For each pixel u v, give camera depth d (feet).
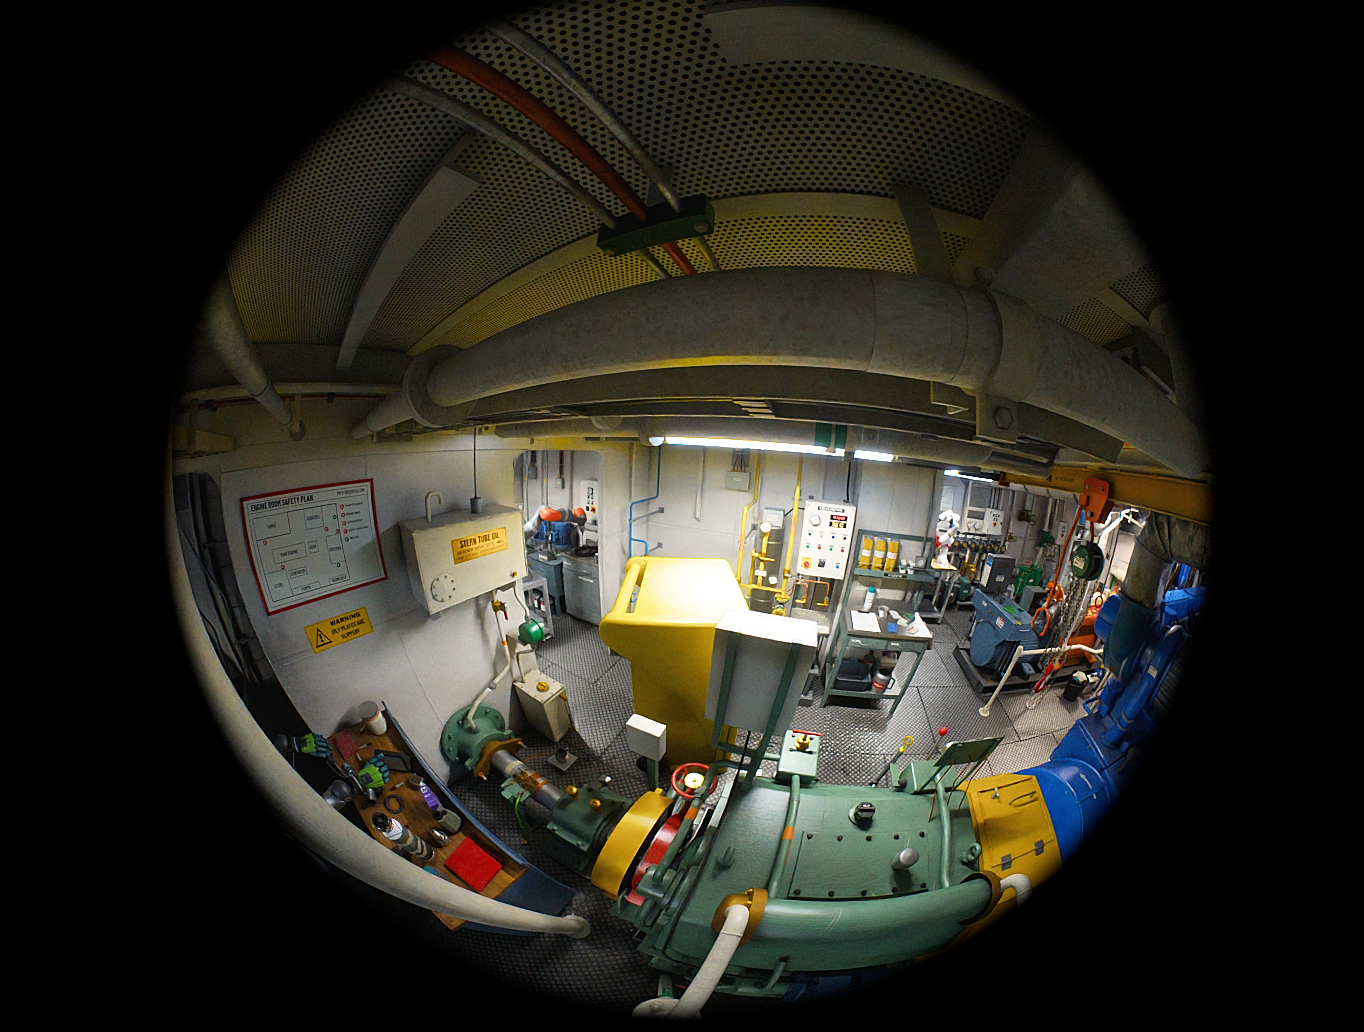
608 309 0.498
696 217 0.465
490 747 3.337
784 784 2.719
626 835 2.052
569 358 0.584
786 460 8.269
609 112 0.176
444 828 0.998
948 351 0.318
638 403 1.506
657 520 10.064
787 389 0.812
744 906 0.673
